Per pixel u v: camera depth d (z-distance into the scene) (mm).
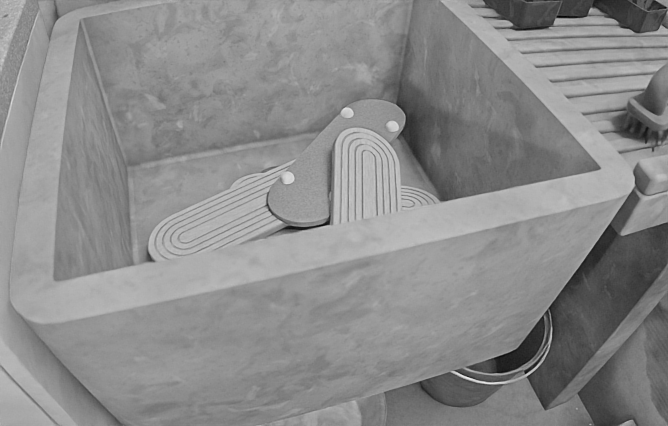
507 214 408
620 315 879
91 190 528
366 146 724
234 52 723
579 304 994
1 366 408
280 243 379
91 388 419
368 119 801
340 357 497
